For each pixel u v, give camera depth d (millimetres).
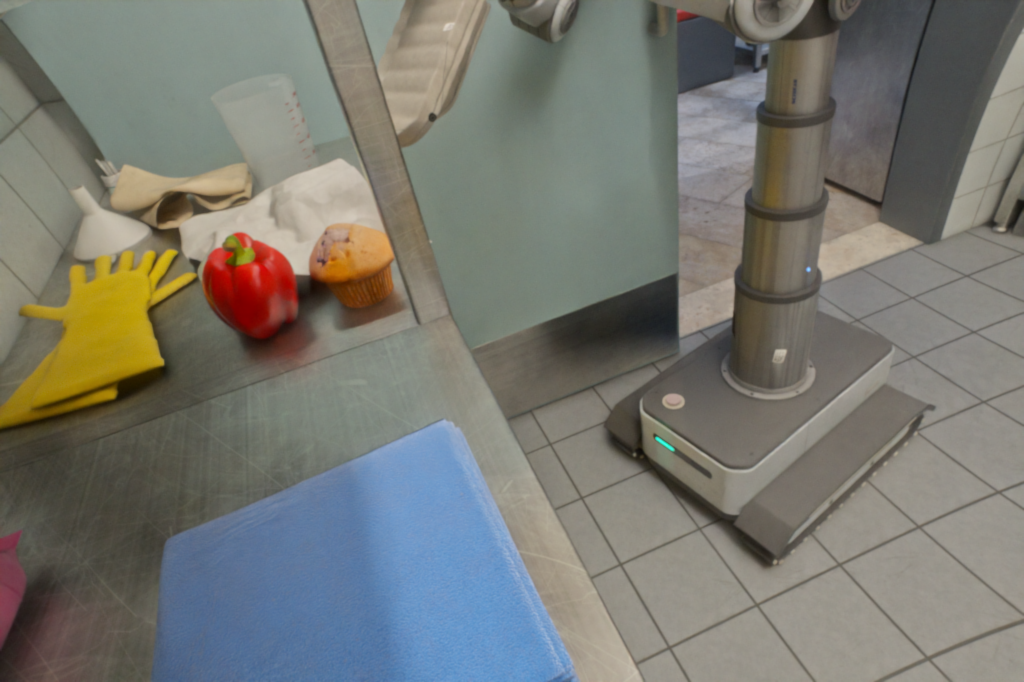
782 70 970
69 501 460
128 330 646
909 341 1739
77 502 458
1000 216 2019
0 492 482
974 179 1961
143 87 1031
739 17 686
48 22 960
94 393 582
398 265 523
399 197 488
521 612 281
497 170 1328
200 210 926
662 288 1685
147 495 450
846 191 2420
